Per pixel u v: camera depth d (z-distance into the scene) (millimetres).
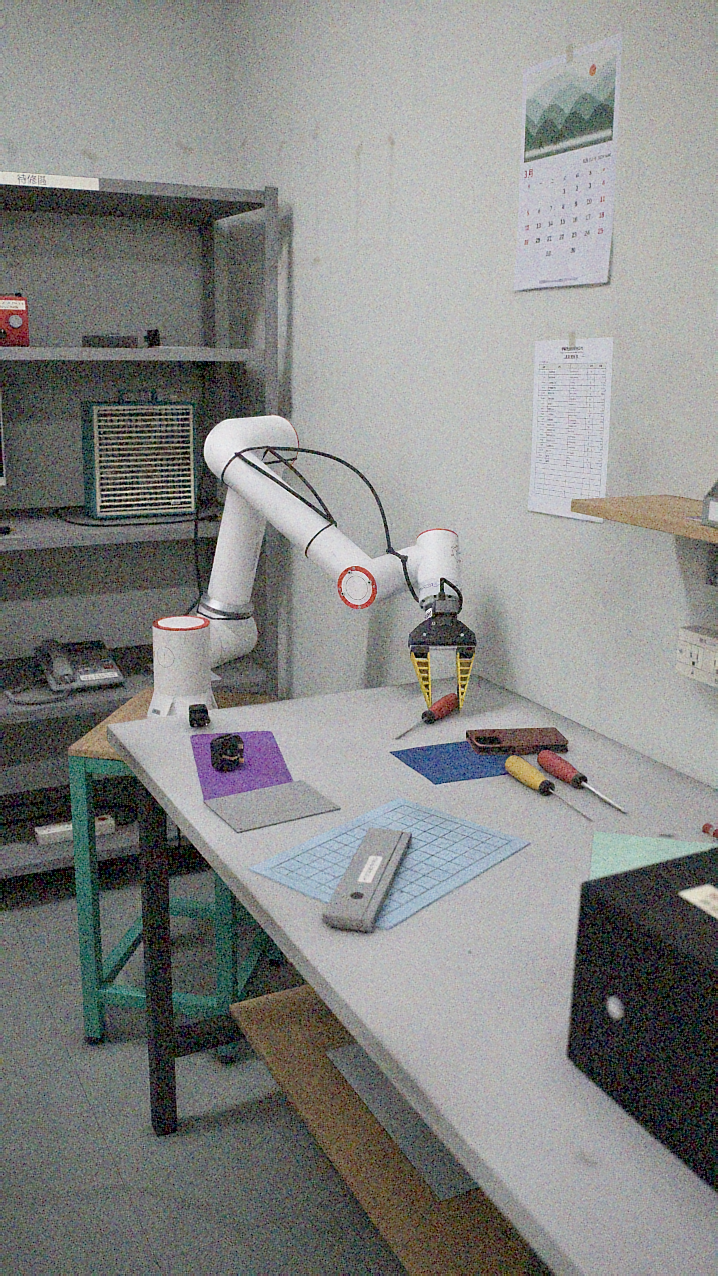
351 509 2630
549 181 1845
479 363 2088
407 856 1398
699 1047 841
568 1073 982
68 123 2889
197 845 1474
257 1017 2043
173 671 2215
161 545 3284
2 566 3083
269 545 2900
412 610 2416
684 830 1493
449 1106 936
